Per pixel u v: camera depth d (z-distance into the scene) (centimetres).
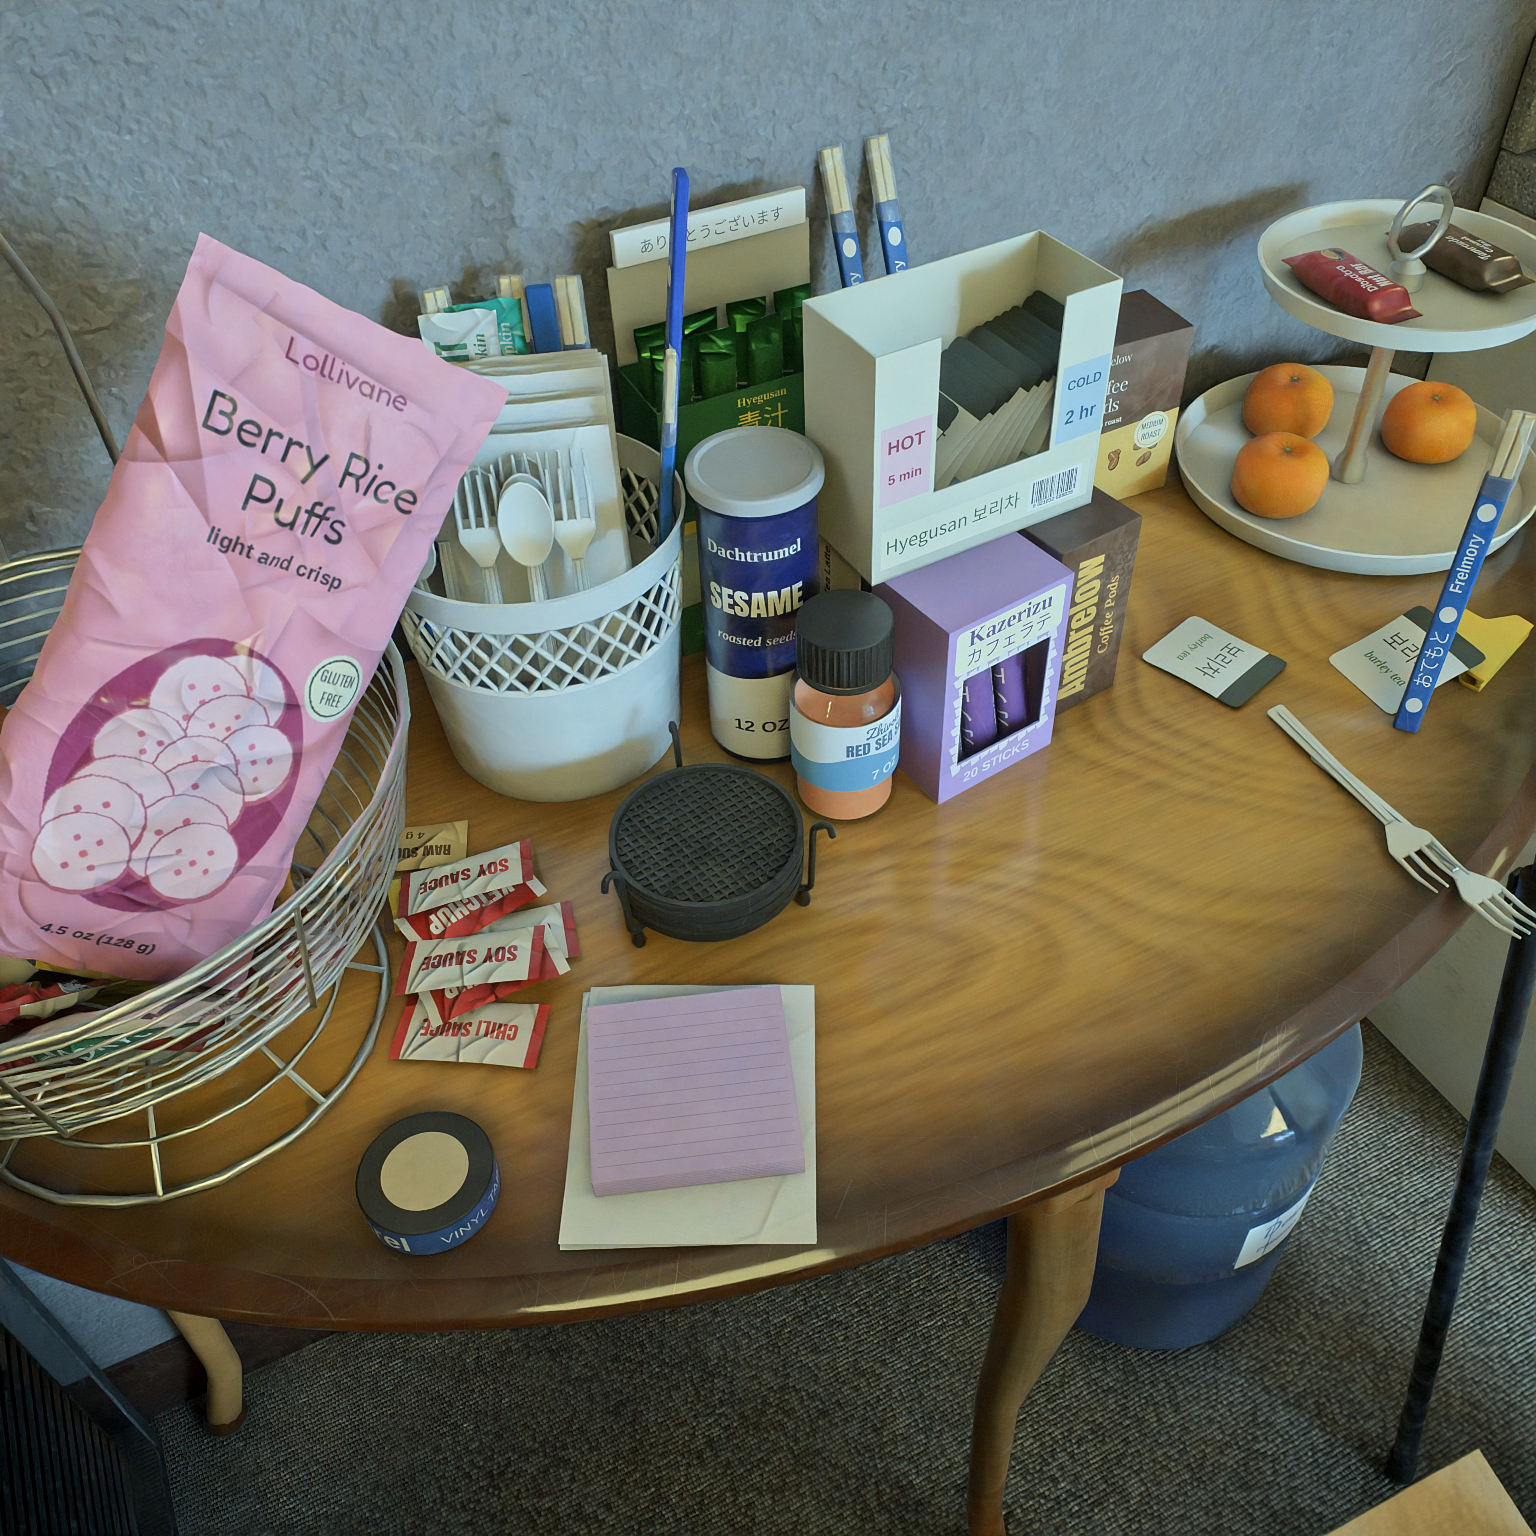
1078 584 79.4
